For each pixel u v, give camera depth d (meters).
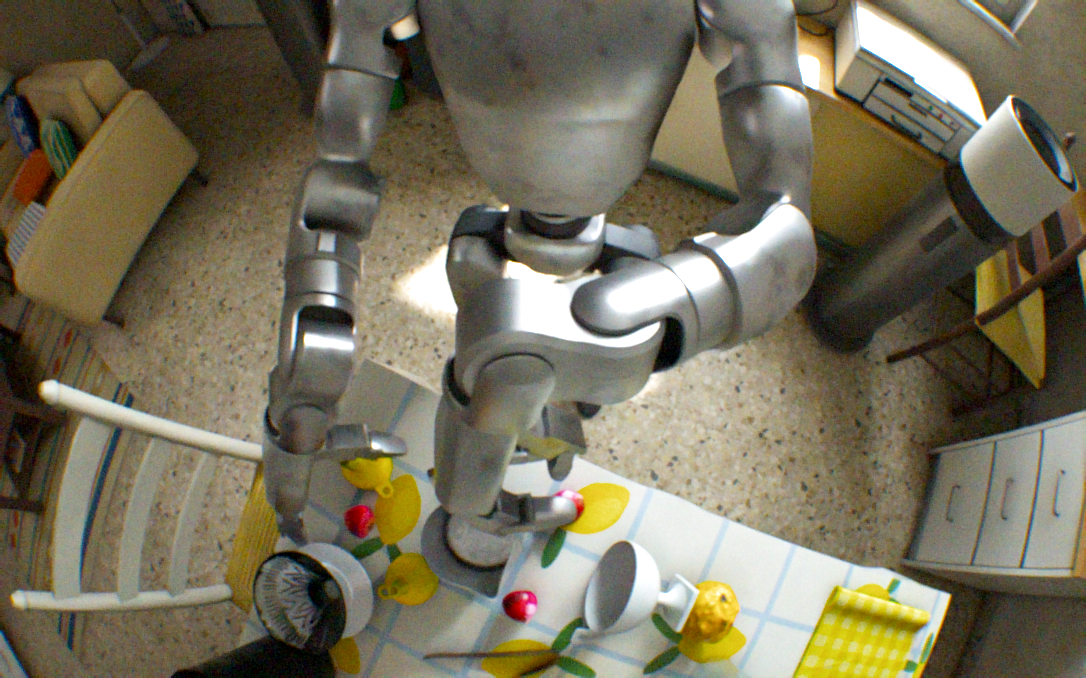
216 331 1.357
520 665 0.427
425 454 0.503
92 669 0.886
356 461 0.449
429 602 0.450
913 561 1.031
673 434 1.249
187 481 1.191
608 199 0.457
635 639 0.435
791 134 0.247
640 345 0.202
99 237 1.094
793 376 1.295
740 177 0.287
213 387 1.294
